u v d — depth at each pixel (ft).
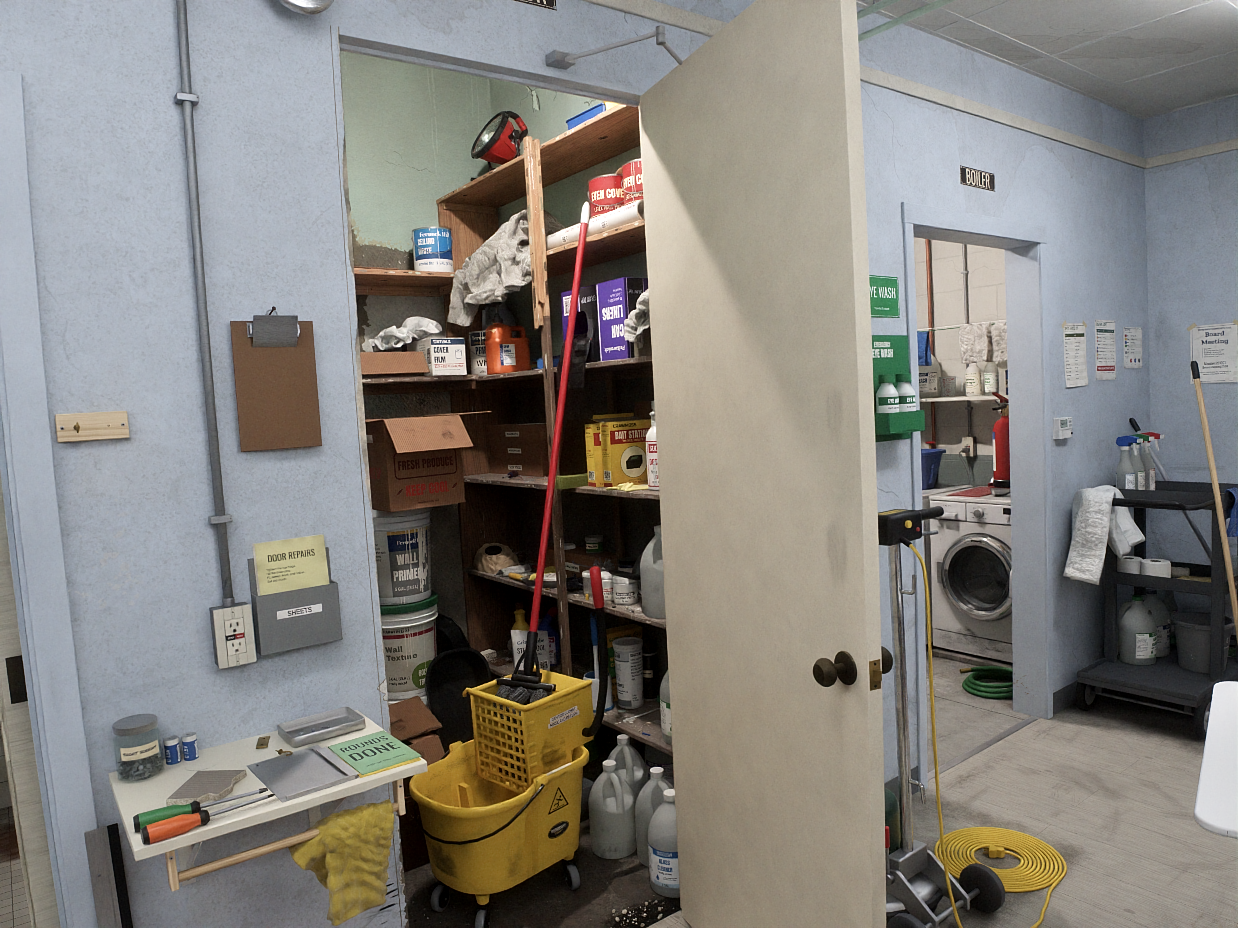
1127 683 11.377
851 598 5.171
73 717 4.871
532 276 10.306
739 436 6.232
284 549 5.609
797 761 5.859
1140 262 13.487
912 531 7.407
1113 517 11.366
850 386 5.019
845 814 5.389
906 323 9.669
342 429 5.840
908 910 7.361
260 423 5.444
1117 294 12.986
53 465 4.786
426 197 12.450
